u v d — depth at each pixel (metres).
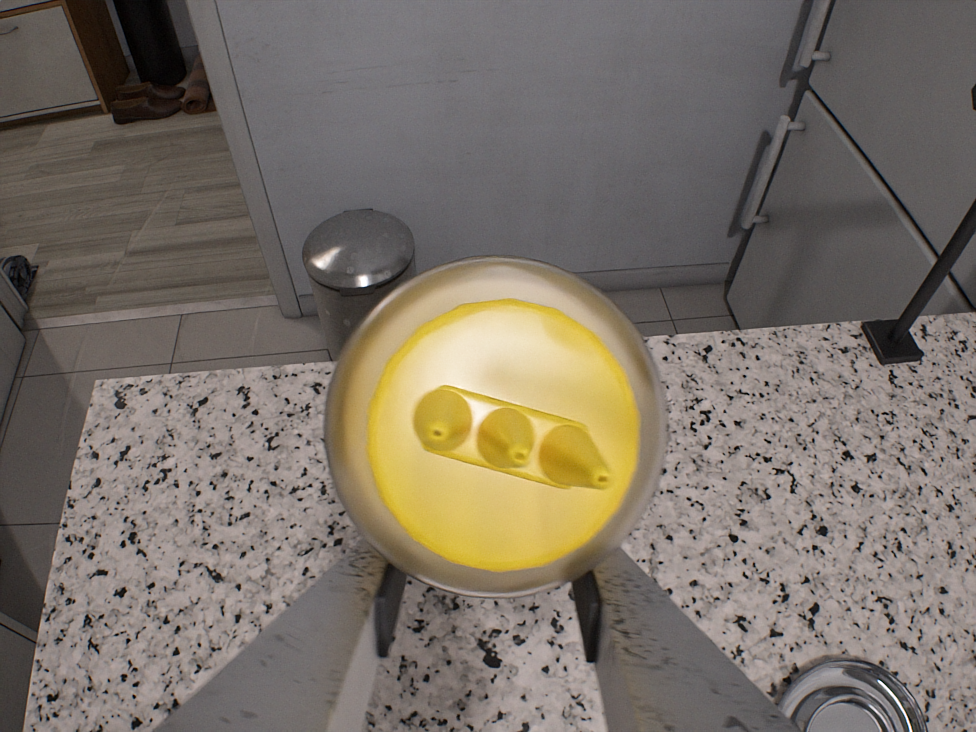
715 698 0.094
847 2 1.092
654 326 1.800
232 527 0.617
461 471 0.109
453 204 1.585
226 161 2.261
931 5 0.881
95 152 2.327
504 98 1.371
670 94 1.398
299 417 0.693
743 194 1.650
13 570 1.354
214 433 0.680
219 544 0.606
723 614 0.566
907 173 1.015
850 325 0.772
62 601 0.564
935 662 0.526
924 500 0.628
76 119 2.481
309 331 1.787
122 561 0.591
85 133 2.412
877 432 0.679
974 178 0.862
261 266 1.938
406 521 0.108
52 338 1.773
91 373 1.698
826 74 1.204
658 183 1.597
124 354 1.738
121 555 0.595
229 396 0.709
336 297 1.432
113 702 0.511
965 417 0.689
